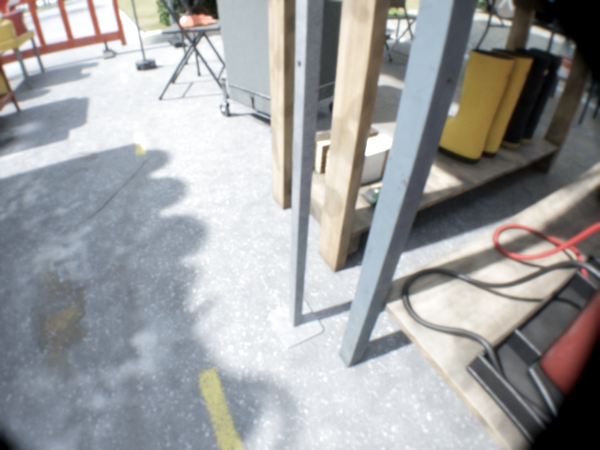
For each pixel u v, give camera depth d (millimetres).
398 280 584
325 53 1532
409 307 524
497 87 898
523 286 554
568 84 1085
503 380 377
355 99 597
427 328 502
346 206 748
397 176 376
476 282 540
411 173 356
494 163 1090
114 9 3380
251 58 1453
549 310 494
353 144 645
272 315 796
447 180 1007
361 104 588
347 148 668
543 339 452
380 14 492
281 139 969
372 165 968
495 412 386
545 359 395
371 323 579
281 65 828
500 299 536
